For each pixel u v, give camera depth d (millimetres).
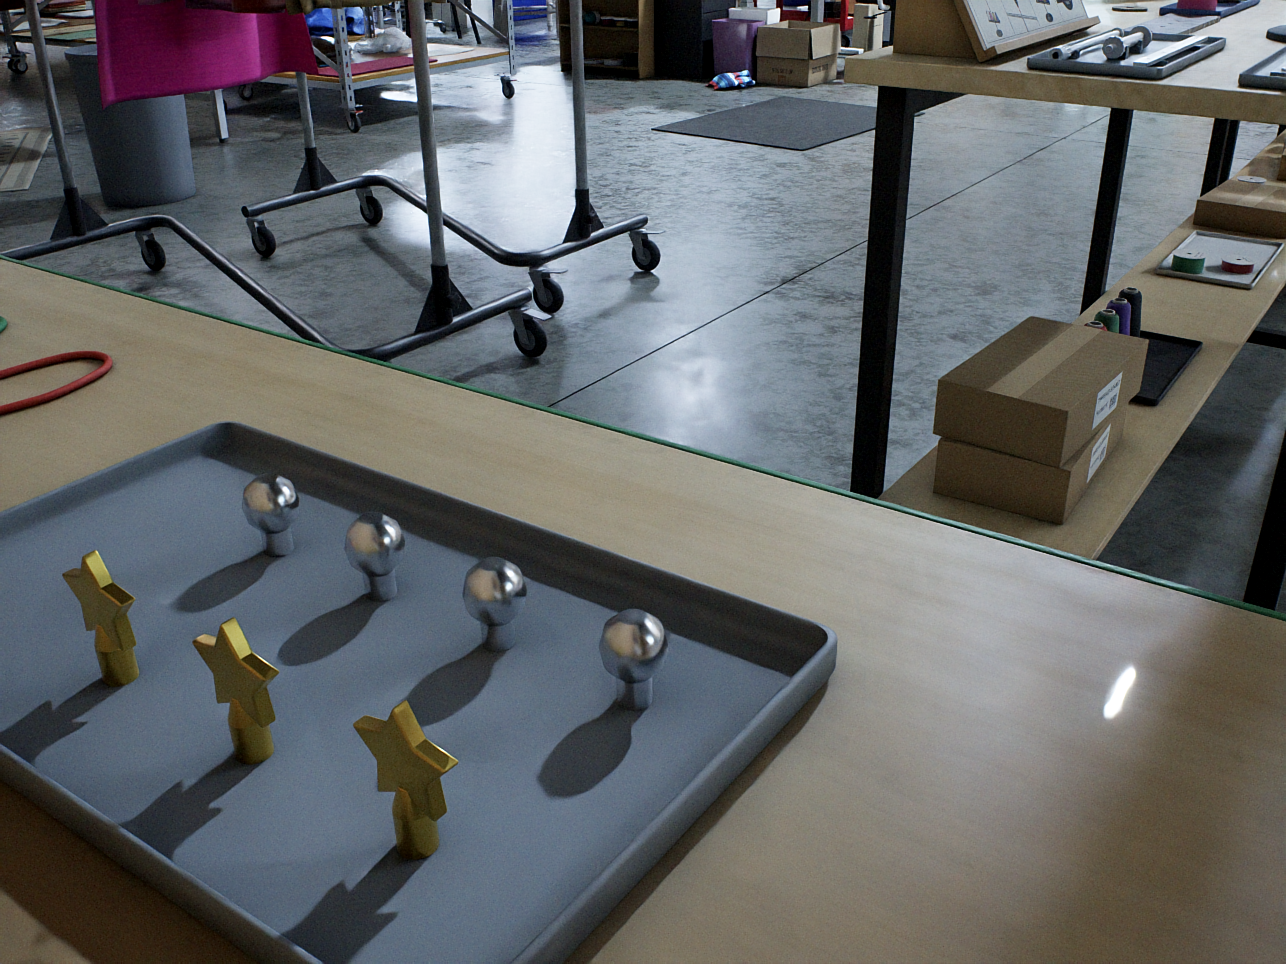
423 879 275
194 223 4207
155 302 669
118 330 627
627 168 4901
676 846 289
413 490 432
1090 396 1736
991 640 365
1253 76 1306
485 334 3139
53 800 289
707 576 400
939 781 309
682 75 7097
